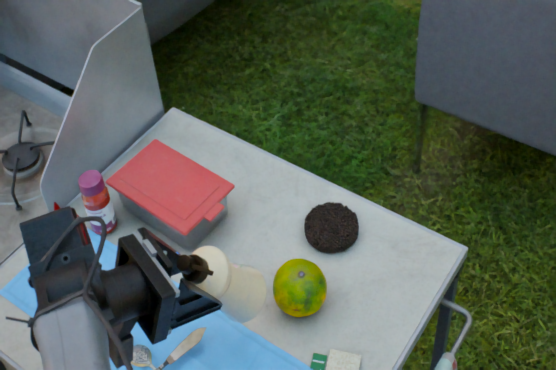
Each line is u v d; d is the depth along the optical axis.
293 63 2.779
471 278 2.044
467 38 1.876
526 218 2.185
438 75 2.008
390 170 2.362
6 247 1.178
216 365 0.977
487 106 1.966
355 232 1.096
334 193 1.182
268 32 2.948
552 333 1.910
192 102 2.670
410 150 2.420
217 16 3.053
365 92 2.644
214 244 1.125
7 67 1.662
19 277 1.103
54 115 1.404
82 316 0.613
